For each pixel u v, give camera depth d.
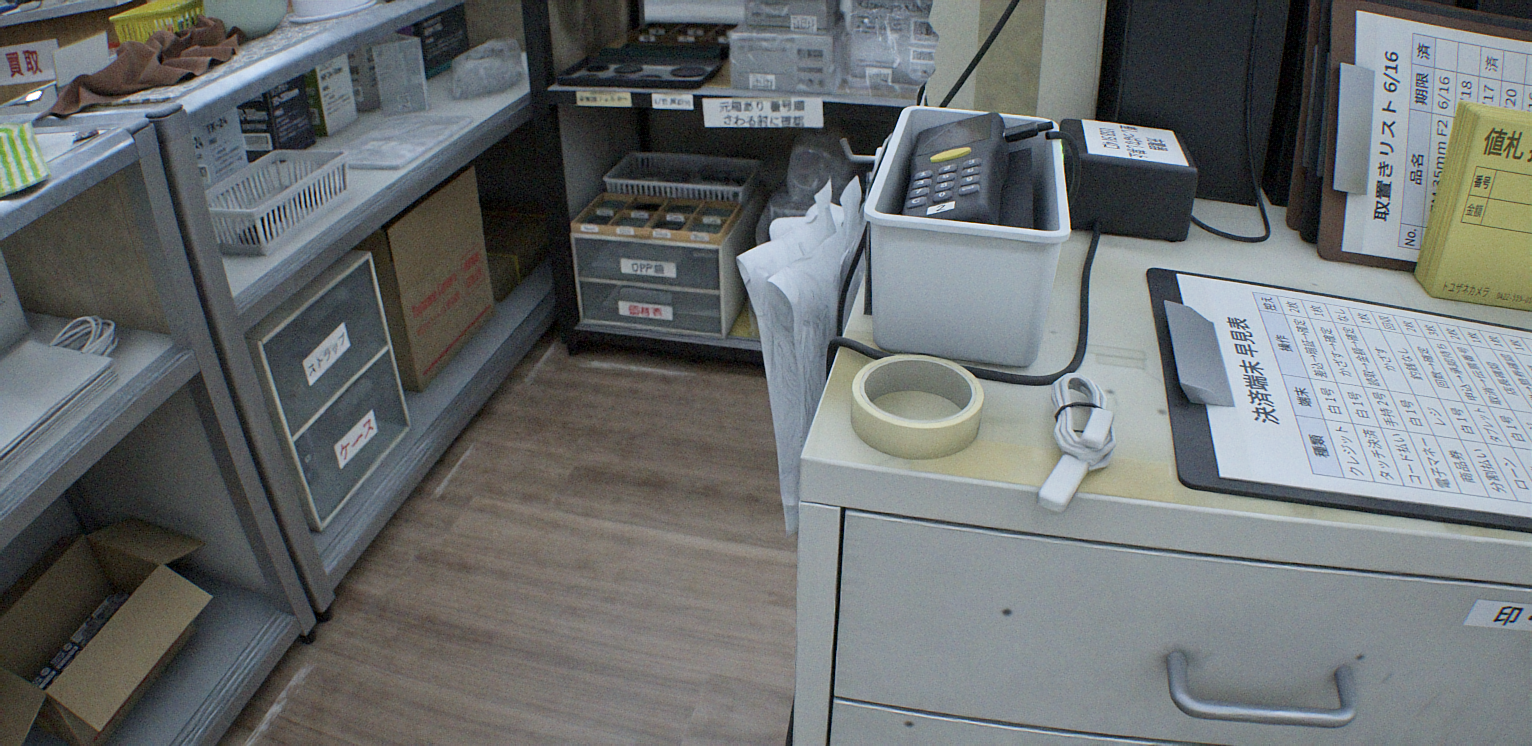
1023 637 0.451
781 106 1.819
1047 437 0.435
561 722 1.385
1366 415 0.429
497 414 2.090
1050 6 0.670
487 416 2.084
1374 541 0.368
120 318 1.233
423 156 1.782
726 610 1.581
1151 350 0.497
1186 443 0.421
